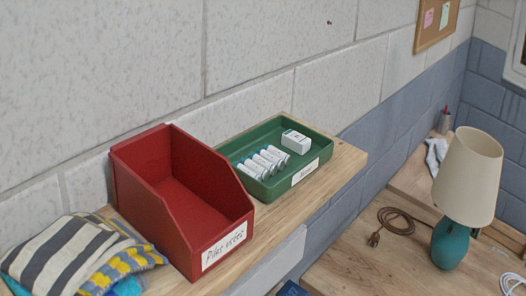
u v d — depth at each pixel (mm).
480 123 2608
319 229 1181
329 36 875
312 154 676
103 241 416
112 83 485
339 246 1295
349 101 1064
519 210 2524
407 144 1717
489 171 1007
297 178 603
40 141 423
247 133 670
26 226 435
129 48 488
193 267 430
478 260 1255
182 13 538
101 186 520
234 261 474
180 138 551
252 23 660
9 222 412
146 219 468
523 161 2420
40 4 368
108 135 506
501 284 1146
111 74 479
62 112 437
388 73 1246
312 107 910
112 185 535
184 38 557
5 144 383
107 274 380
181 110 604
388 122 1396
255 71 709
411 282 1173
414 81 1527
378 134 1344
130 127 532
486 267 1225
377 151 1392
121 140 530
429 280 1180
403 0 1179
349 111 1084
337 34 901
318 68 878
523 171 2437
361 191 1385
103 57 461
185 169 564
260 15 670
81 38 427
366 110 1185
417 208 1487
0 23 335
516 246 2527
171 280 440
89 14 424
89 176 498
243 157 622
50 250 392
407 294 1133
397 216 1430
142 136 527
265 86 746
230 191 510
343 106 1042
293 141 673
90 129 479
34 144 417
